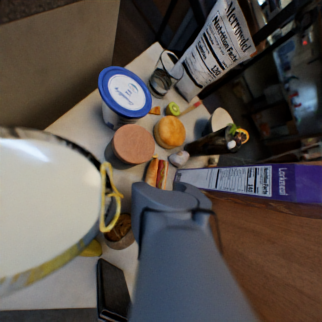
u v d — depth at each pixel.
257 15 0.976
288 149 3.383
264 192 0.165
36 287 0.183
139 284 0.056
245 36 0.243
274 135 3.220
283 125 2.894
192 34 1.135
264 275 0.258
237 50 0.264
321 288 0.203
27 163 0.078
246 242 0.314
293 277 0.230
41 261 0.078
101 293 0.166
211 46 0.270
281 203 0.160
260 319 0.229
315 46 1.740
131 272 0.268
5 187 0.072
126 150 0.164
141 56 0.334
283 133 3.064
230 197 0.247
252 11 0.968
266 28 0.557
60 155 0.088
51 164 0.085
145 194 0.115
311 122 2.585
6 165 0.073
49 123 0.245
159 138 0.315
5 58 0.117
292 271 0.235
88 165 0.098
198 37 0.275
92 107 0.250
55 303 0.193
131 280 0.266
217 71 0.312
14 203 0.074
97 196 0.100
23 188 0.076
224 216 0.398
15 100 0.154
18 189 0.075
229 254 0.326
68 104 0.255
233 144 0.272
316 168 0.136
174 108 0.347
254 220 0.331
